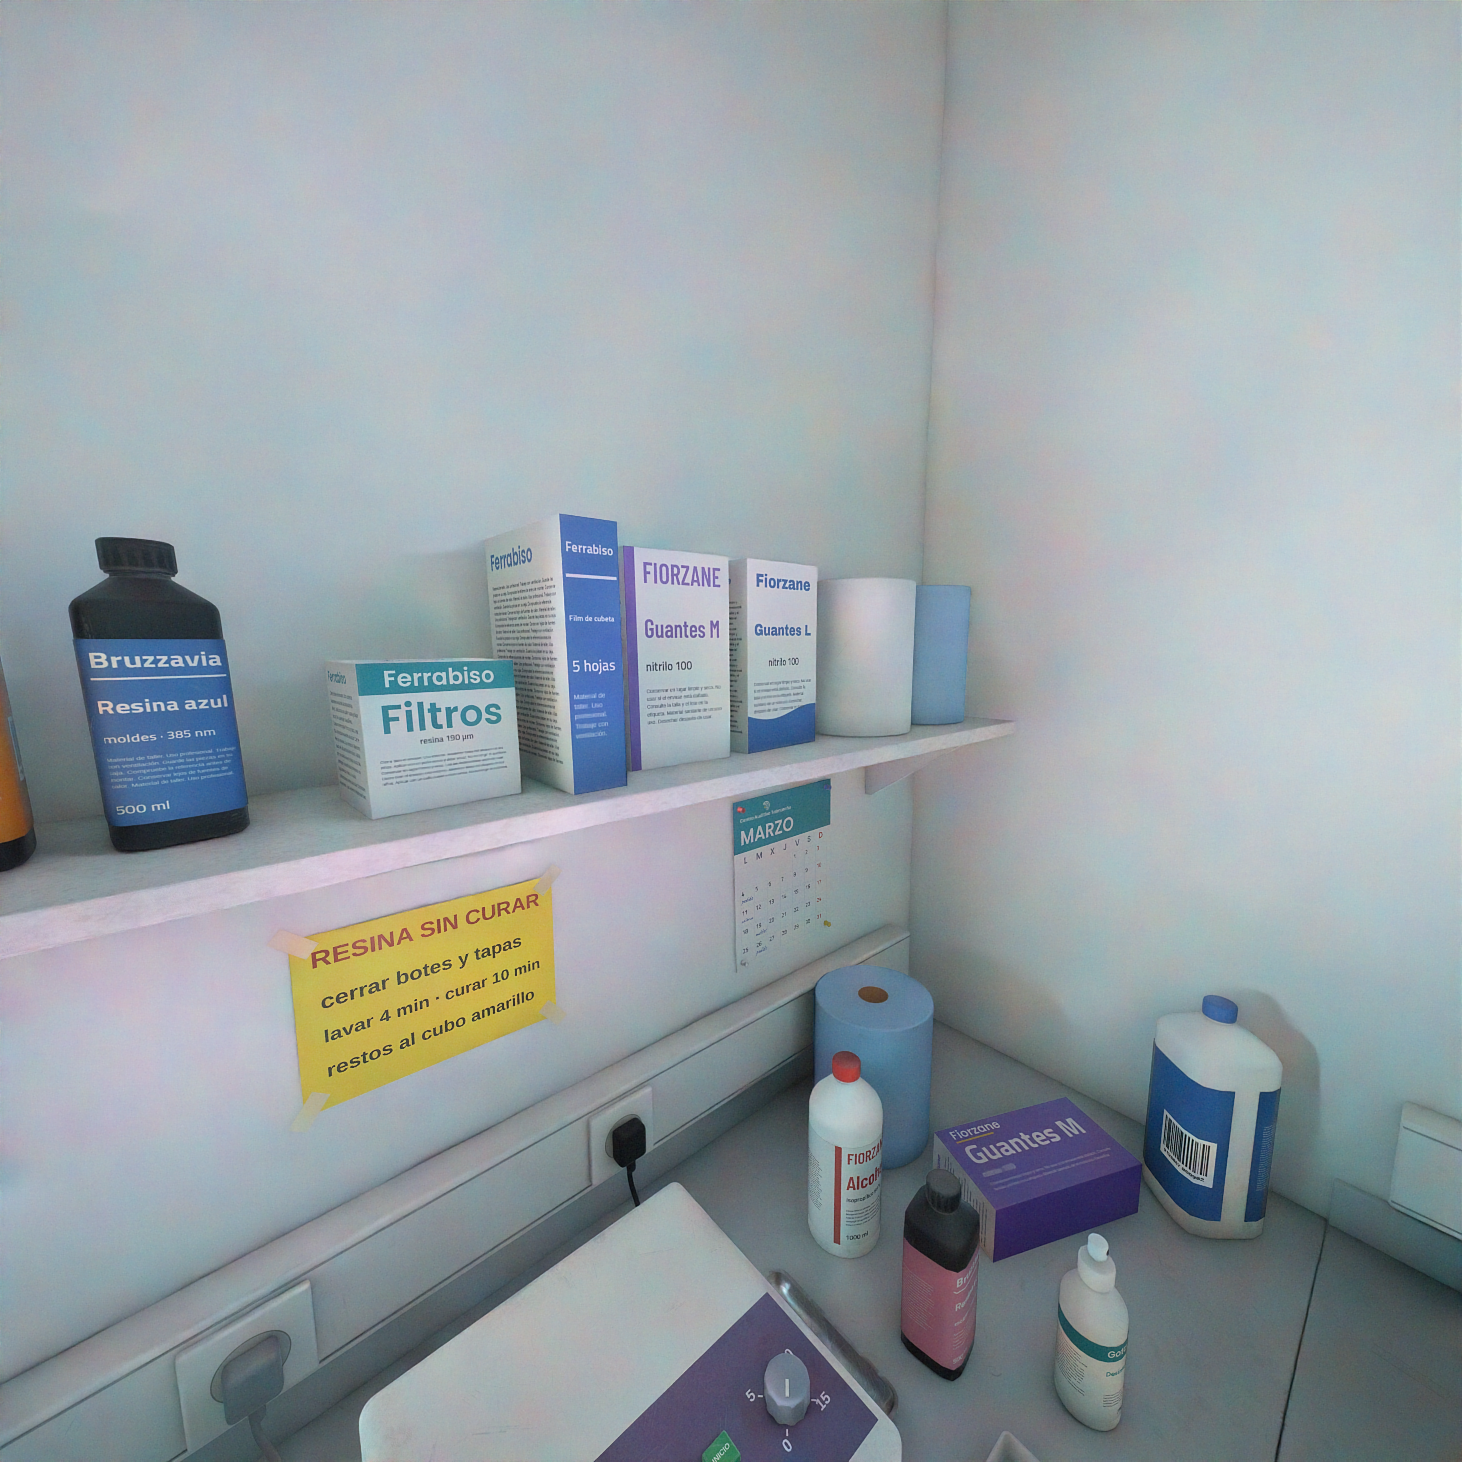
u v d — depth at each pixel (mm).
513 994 690
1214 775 831
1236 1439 583
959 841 1123
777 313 830
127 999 487
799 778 640
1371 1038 749
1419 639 684
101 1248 496
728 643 649
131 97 438
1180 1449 576
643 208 689
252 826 428
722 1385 410
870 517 1006
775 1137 919
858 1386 411
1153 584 858
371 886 588
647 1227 517
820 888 1026
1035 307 932
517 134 597
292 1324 537
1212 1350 652
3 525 420
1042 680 982
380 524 558
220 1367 507
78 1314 493
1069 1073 1023
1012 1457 566
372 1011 598
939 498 1078
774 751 701
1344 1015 764
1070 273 893
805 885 1000
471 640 621
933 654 892
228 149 471
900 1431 586
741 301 789
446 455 587
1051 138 895
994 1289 708
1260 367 755
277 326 498
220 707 396
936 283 1042
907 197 973
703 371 764
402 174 541
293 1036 561
